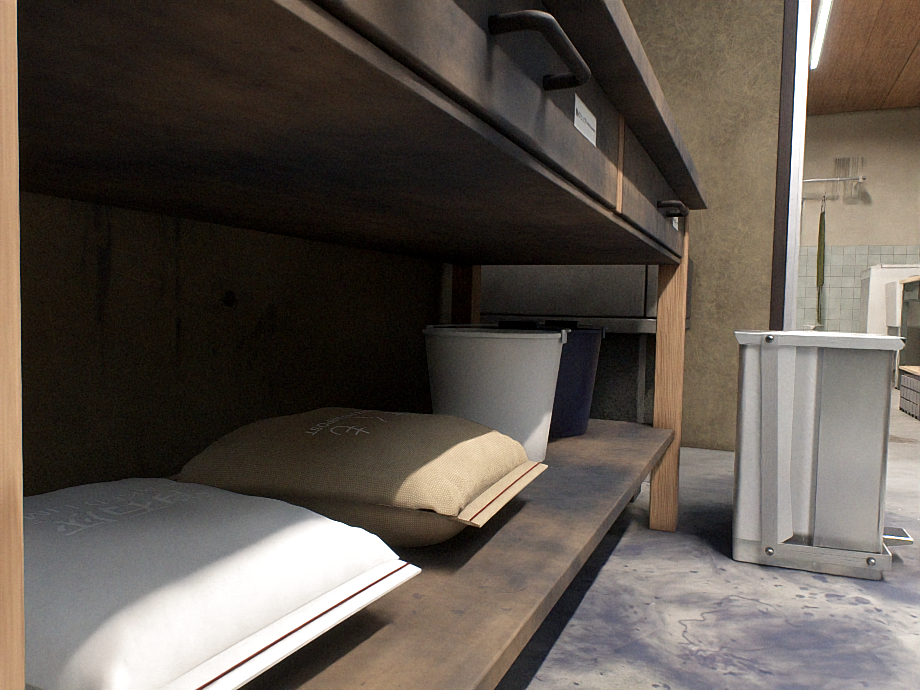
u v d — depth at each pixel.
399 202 0.742
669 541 1.533
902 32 4.472
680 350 1.573
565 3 0.556
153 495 0.588
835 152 6.276
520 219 0.857
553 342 1.162
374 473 0.737
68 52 0.316
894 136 6.091
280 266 1.234
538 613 0.623
